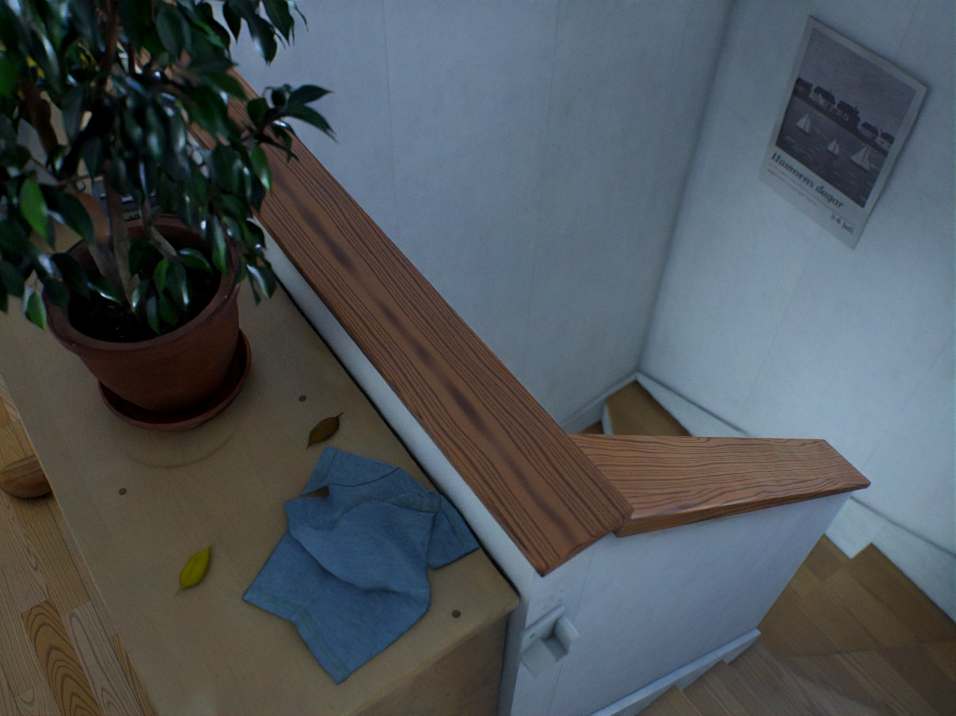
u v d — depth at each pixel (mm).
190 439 1110
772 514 1493
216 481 1073
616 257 3389
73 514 1040
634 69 2681
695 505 1100
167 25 708
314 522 1014
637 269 3556
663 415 4123
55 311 985
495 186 2662
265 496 1062
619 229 3263
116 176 749
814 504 1681
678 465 1185
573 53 2470
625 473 1047
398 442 1115
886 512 3215
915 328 2727
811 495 1506
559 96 2558
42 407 1135
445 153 2434
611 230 3234
